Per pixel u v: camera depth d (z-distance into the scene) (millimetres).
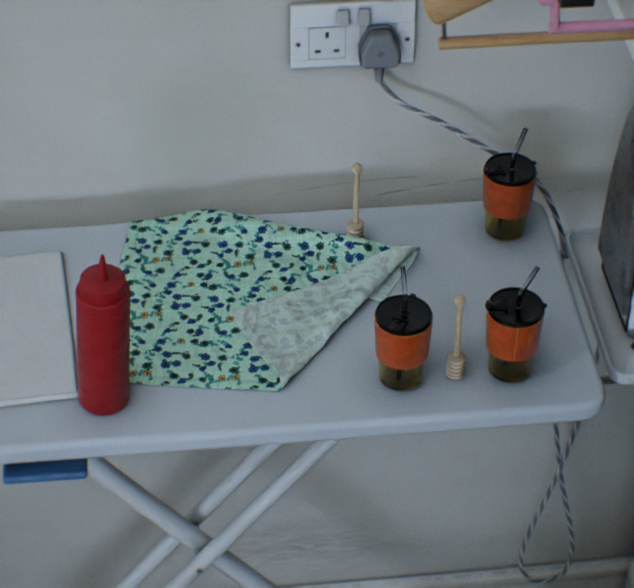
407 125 2156
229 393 1900
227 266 2059
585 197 2260
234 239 2091
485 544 2676
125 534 2572
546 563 2720
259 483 2534
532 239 2104
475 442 2529
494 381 1917
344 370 1929
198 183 2178
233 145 2147
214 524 2579
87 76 2060
